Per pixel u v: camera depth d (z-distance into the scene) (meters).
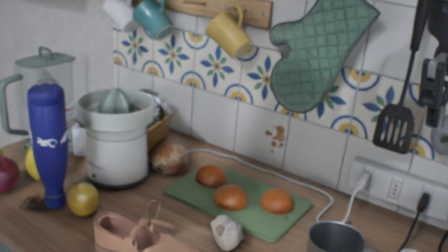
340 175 1.059
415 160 0.943
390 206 1.008
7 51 1.764
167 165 1.066
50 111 0.806
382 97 0.943
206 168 1.043
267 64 1.081
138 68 1.336
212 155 1.198
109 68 1.428
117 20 1.194
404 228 0.946
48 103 0.799
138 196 0.984
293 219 0.936
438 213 0.916
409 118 0.855
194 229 0.890
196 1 1.082
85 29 1.441
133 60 1.338
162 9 1.135
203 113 1.245
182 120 1.298
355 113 0.990
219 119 1.219
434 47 0.853
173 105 1.301
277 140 1.132
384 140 0.901
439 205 0.910
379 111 0.956
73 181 1.017
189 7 1.142
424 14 0.788
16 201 0.921
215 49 1.155
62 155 0.856
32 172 0.976
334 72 0.925
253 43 1.087
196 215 0.936
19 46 1.700
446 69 0.518
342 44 0.891
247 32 1.087
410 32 0.871
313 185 1.092
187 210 0.950
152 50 1.281
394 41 0.895
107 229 0.821
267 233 0.884
